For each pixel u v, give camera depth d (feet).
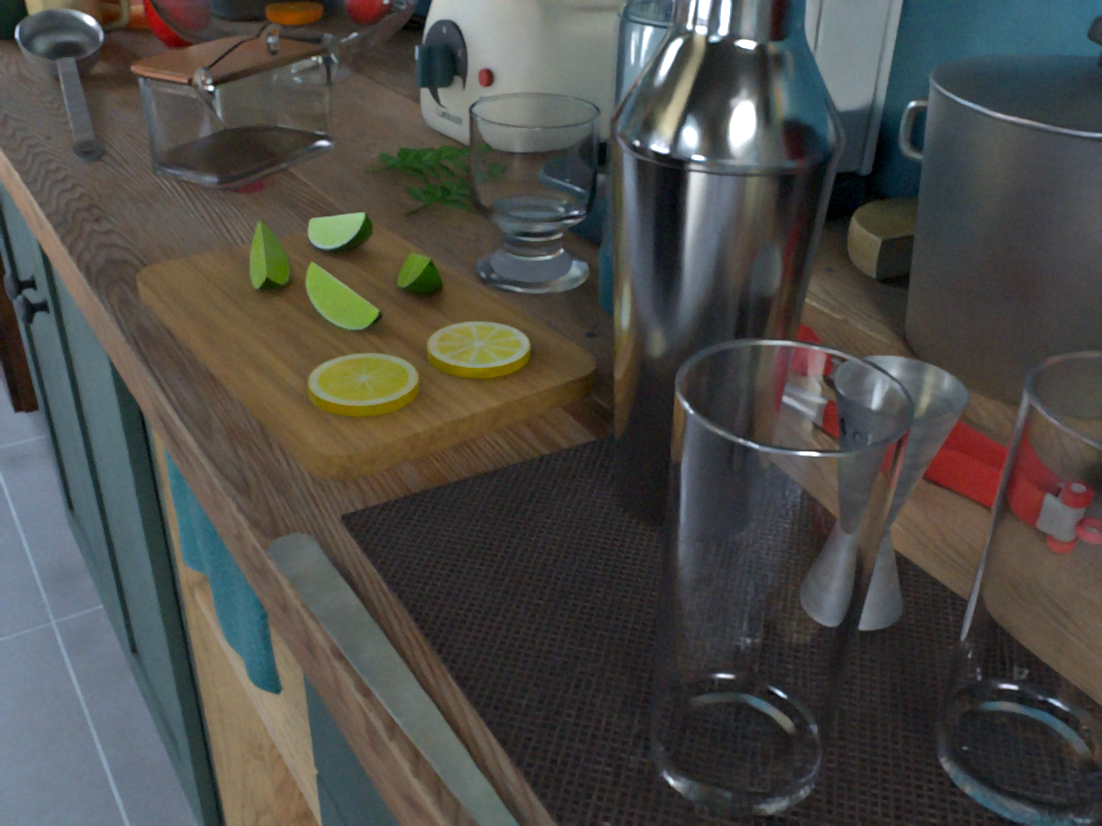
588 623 1.365
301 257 2.284
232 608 2.740
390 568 1.448
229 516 1.617
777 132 1.205
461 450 1.732
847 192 2.677
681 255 1.284
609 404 1.874
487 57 2.925
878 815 1.120
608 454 1.710
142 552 3.483
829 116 1.255
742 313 1.316
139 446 3.198
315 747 2.049
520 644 1.328
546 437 1.774
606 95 3.060
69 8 3.960
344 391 1.754
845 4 2.421
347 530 1.532
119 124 3.264
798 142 1.215
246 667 2.737
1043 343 1.816
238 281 2.168
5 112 3.346
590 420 1.825
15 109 3.378
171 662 3.615
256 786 3.998
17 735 4.985
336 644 1.320
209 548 2.661
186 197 2.720
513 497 1.600
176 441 1.829
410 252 2.325
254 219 2.599
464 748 1.200
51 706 5.146
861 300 2.288
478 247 2.483
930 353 1.998
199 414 1.805
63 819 4.593
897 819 1.117
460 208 2.642
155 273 2.191
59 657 5.432
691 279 1.295
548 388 1.823
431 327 2.011
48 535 6.292
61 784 4.752
